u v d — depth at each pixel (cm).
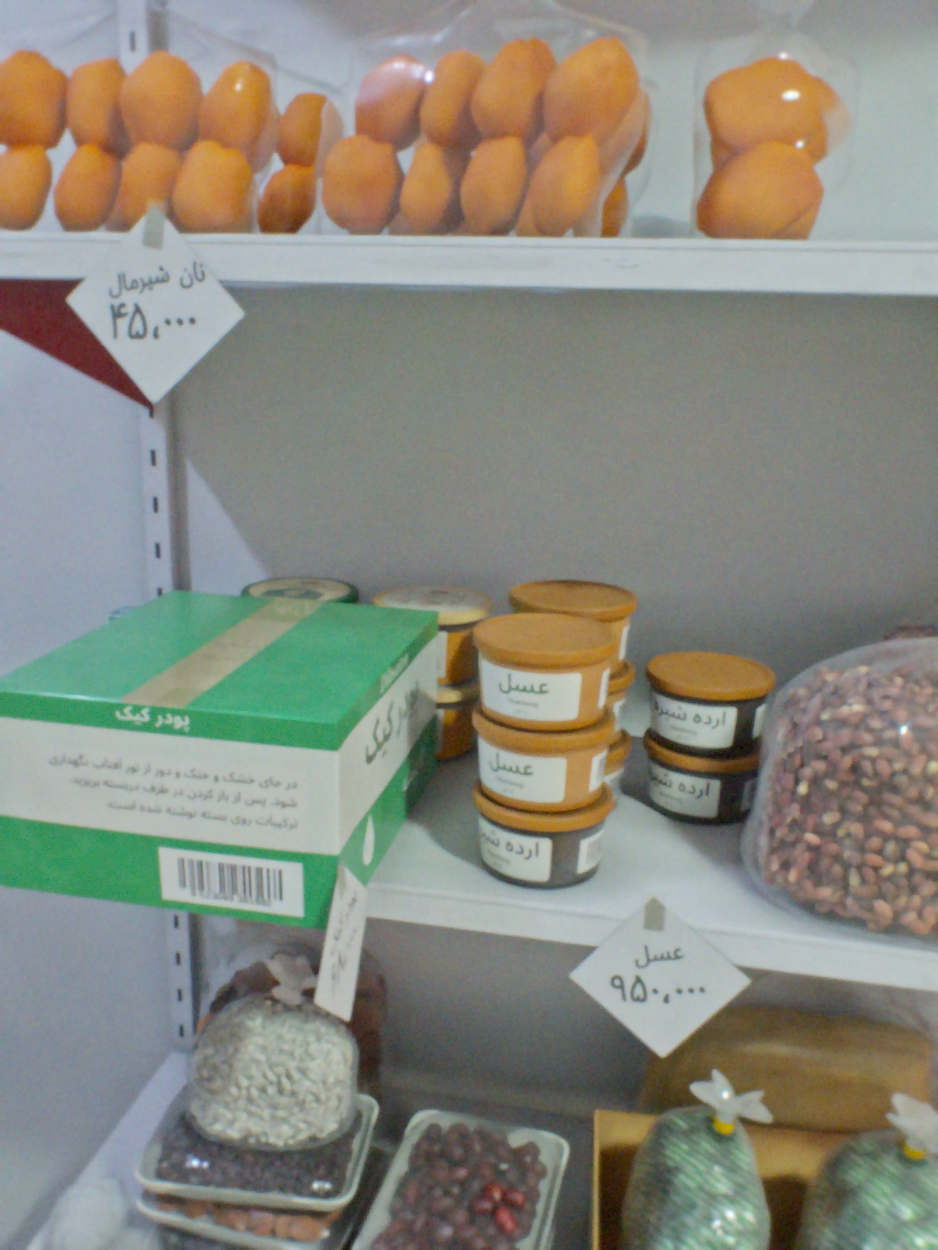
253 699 77.1
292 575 121.7
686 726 93.8
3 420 124.1
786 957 79.3
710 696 91.8
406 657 91.0
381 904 85.0
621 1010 82.9
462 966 130.0
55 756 78.5
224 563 123.0
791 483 108.5
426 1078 135.0
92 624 128.4
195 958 136.9
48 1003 144.0
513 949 128.0
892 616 109.8
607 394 109.9
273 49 108.1
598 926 81.7
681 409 108.9
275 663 85.0
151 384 77.9
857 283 67.2
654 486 111.3
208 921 135.6
